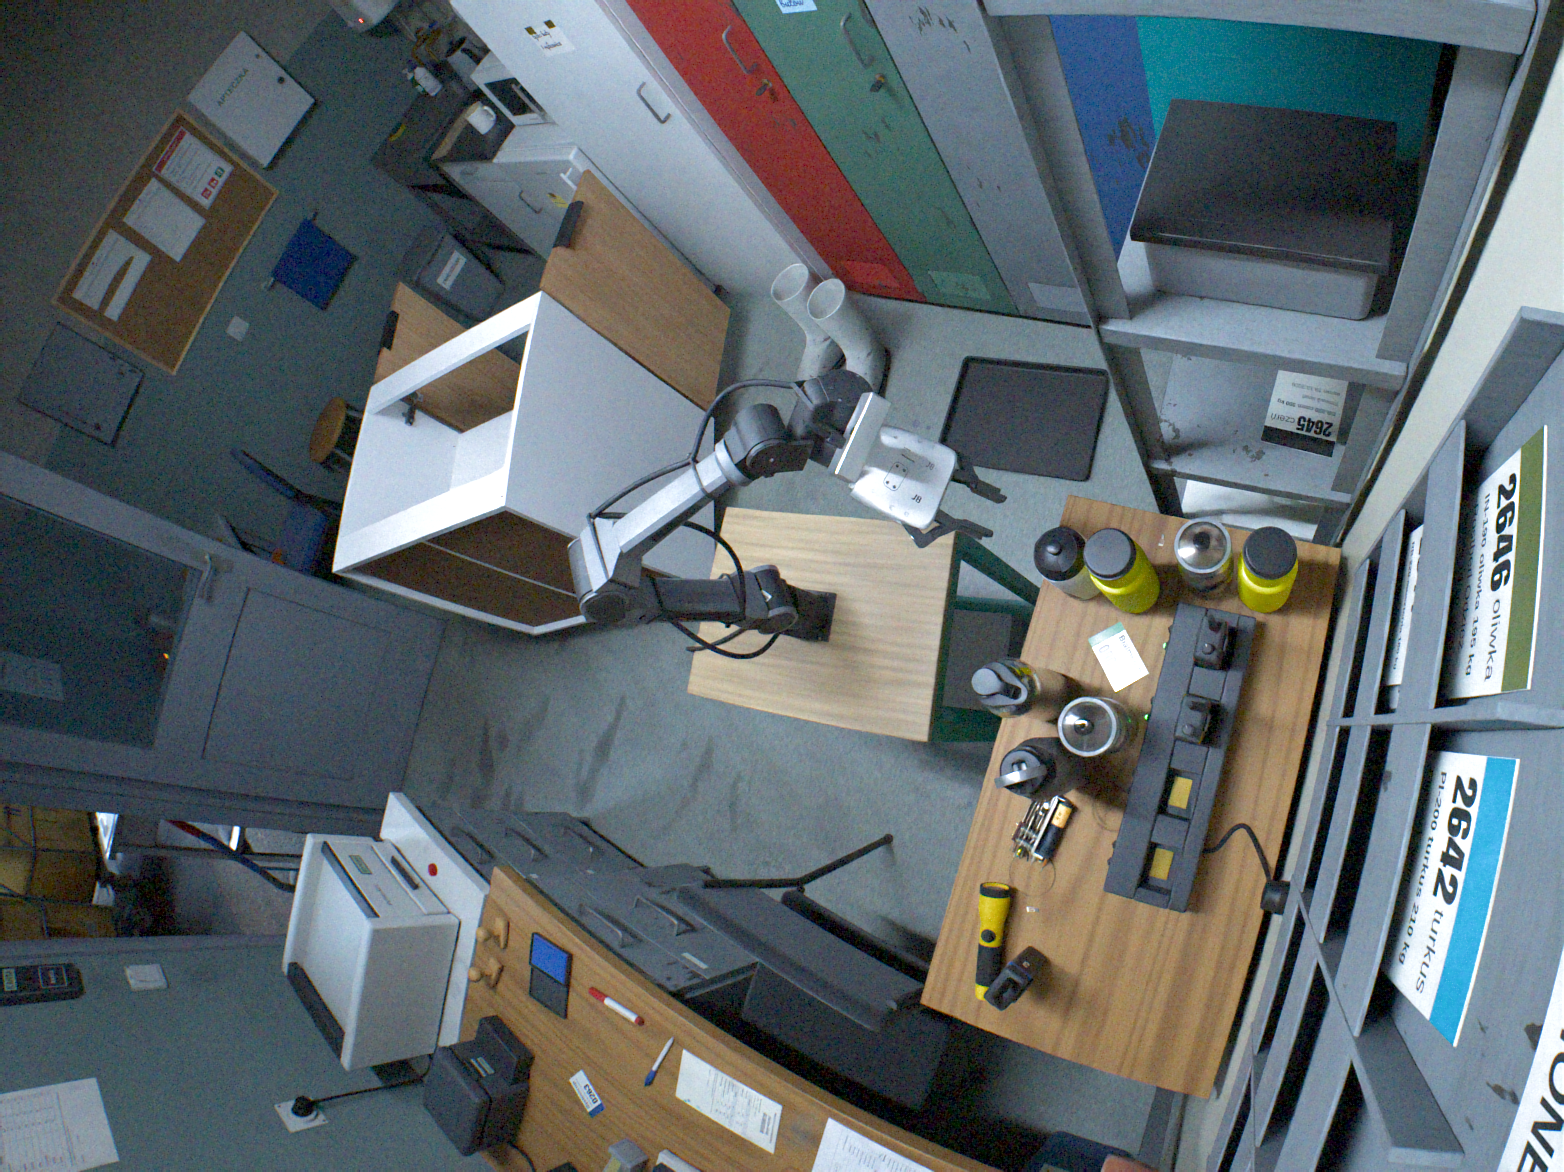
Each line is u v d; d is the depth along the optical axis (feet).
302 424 6.854
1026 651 3.300
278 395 6.438
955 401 6.993
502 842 4.034
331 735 4.993
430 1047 2.498
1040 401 6.887
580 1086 2.464
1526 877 0.574
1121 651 3.230
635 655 6.290
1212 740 2.830
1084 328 7.194
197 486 5.199
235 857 3.793
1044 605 3.391
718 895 2.980
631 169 5.975
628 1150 2.220
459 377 5.952
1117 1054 2.373
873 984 2.798
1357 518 3.294
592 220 5.371
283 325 6.427
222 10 4.546
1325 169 1.999
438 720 6.189
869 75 4.456
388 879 2.888
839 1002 2.519
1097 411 6.742
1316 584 3.232
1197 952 2.556
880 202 5.840
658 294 6.230
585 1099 2.422
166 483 4.740
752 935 2.721
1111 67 3.952
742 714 5.882
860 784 5.472
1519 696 0.755
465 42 6.531
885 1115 3.042
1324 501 3.184
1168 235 1.978
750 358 7.756
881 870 5.106
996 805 2.980
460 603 5.095
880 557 3.535
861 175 5.543
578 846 4.721
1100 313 2.272
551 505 4.265
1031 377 7.023
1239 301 2.209
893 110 4.733
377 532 3.939
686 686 6.073
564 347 4.835
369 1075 2.162
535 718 6.083
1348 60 2.030
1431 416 1.852
